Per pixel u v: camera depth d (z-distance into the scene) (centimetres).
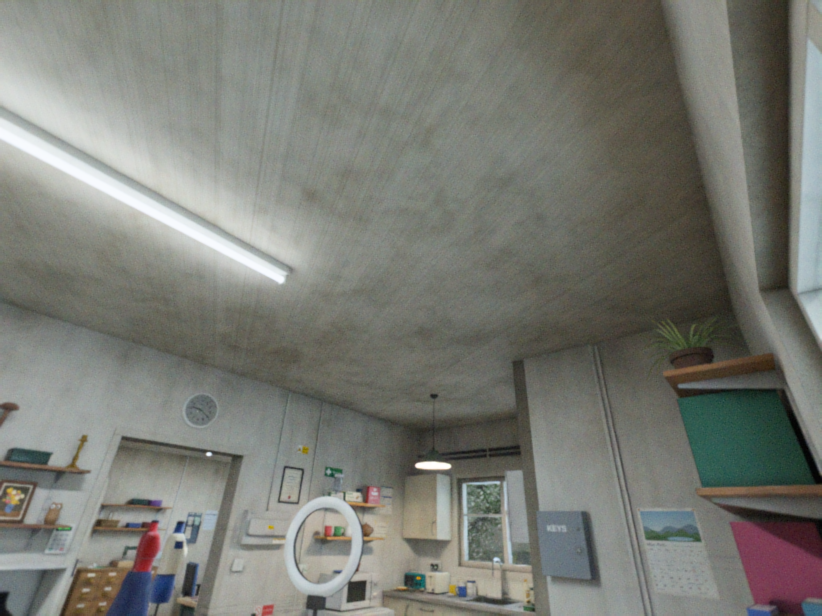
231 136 148.1
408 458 539.4
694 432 141.5
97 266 227.2
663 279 220.4
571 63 121.4
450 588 427.7
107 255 217.4
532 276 222.0
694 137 137.4
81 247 211.7
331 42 118.3
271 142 149.9
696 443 139.9
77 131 148.4
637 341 277.0
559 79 125.8
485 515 475.7
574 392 290.3
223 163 159.4
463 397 424.7
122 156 157.9
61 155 152.4
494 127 141.4
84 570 519.6
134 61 125.1
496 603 411.5
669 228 184.2
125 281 240.5
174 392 336.4
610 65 121.5
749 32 58.6
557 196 169.1
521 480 290.1
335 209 180.3
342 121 141.2
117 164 161.5
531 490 281.9
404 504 506.6
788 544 164.8
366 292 242.7
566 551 245.8
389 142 148.2
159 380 330.1
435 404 451.4
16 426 257.7
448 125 141.2
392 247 203.2
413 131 143.8
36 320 280.2
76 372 289.3
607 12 109.3
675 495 230.6
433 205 176.1
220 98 135.0
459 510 496.5
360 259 213.2
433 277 226.0
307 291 243.9
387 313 265.3
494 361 333.2
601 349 290.4
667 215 176.9
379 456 498.9
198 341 316.4
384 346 313.3
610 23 111.6
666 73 123.1
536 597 254.0
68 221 193.5
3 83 132.8
